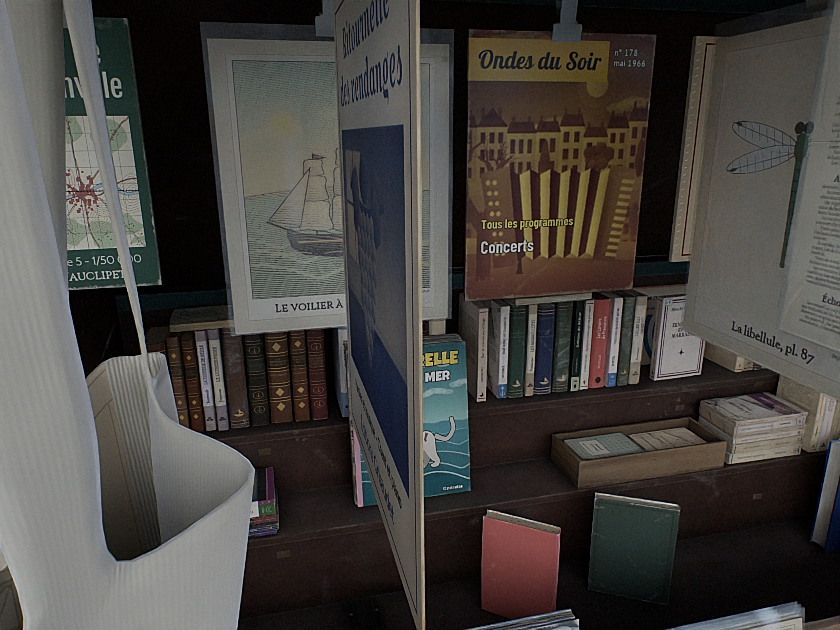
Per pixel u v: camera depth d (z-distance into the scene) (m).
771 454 1.278
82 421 0.153
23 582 0.135
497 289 0.686
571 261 0.698
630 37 0.642
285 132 0.589
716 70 0.569
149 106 0.740
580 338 1.266
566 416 1.278
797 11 0.738
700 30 0.757
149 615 0.177
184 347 1.080
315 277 0.635
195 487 0.248
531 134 0.645
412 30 0.234
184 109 0.754
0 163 0.135
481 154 0.639
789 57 0.490
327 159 0.605
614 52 0.642
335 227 0.626
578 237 0.691
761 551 1.247
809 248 0.322
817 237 0.317
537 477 1.221
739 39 0.539
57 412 0.146
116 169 0.561
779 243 0.514
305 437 1.152
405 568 0.340
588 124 0.657
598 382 1.309
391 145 0.290
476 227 0.660
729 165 0.562
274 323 0.638
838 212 0.304
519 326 1.225
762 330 0.539
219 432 1.131
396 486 0.348
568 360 1.277
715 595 1.130
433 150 0.627
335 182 0.613
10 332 0.135
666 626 1.060
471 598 1.128
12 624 0.172
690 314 0.631
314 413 1.174
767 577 1.174
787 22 0.767
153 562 0.174
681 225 0.719
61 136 0.230
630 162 0.681
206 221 1.011
